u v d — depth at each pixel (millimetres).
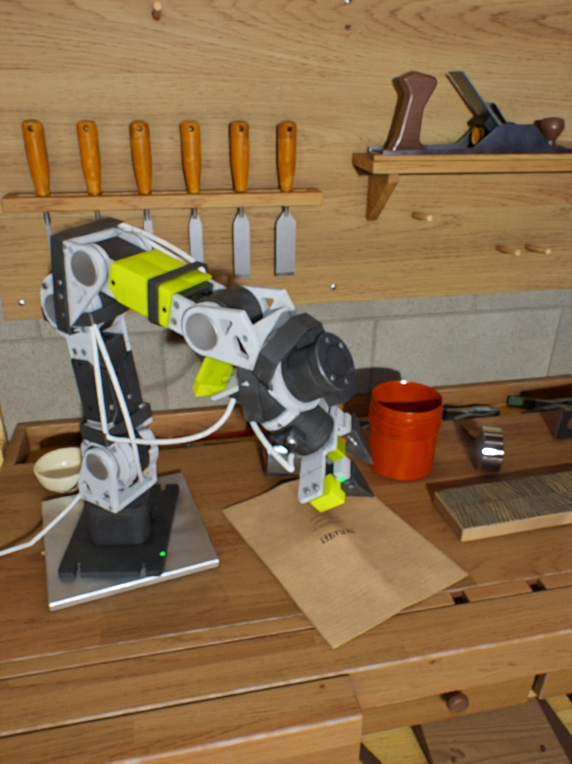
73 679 637
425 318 1183
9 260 956
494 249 1128
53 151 900
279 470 920
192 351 1111
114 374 654
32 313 1001
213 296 568
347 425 666
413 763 1180
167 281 590
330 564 776
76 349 685
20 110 868
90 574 745
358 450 687
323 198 1017
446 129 1009
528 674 725
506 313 1218
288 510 879
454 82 978
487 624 710
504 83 995
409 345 1203
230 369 596
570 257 1170
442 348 1223
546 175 1083
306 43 907
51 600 715
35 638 682
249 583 761
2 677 638
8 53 835
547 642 704
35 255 961
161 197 912
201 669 650
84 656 662
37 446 1103
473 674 701
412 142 944
